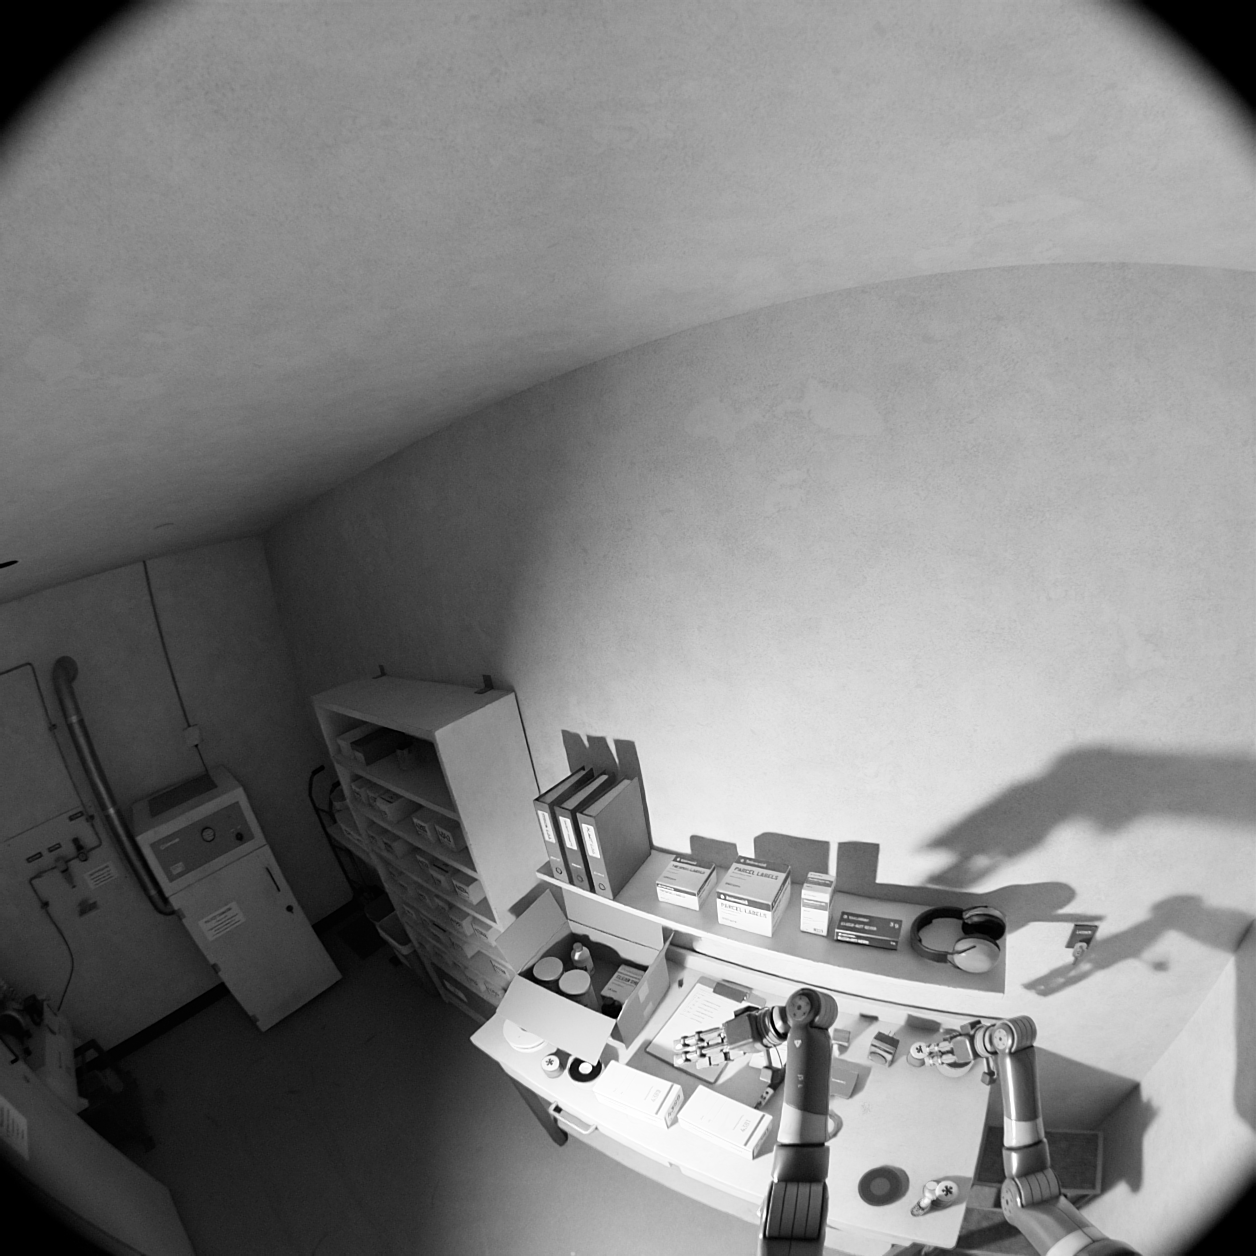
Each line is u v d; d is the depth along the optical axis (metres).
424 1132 1.449
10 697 1.268
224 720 2.339
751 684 1.045
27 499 0.556
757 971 1.291
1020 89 0.180
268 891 2.027
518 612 1.377
